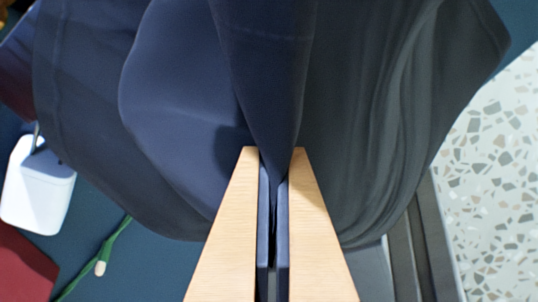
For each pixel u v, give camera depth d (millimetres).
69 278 418
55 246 409
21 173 360
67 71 274
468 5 339
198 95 254
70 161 304
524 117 940
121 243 407
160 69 249
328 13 194
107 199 396
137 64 245
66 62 273
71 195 396
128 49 267
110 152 289
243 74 163
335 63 195
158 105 239
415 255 591
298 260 145
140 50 247
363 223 242
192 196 206
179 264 411
